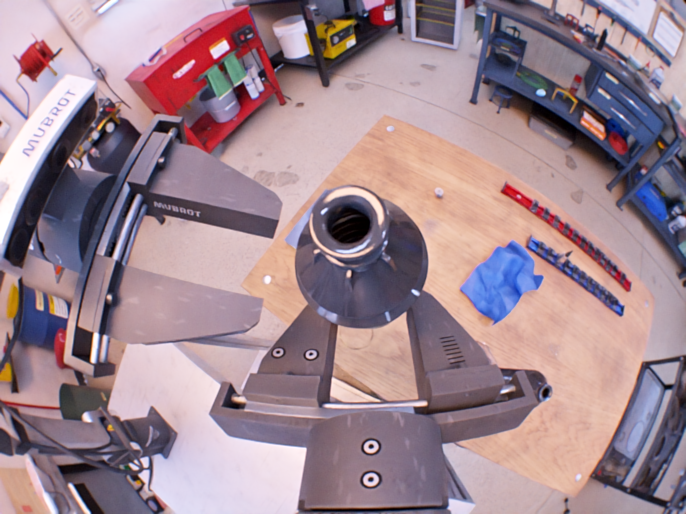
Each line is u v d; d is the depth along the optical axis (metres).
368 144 0.548
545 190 1.317
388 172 0.515
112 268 0.089
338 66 2.028
